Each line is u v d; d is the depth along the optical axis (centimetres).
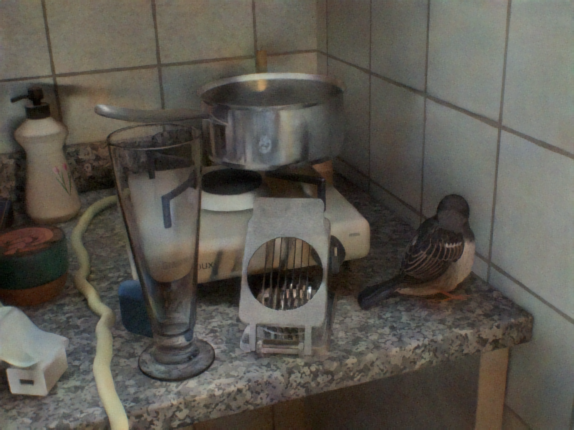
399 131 96.3
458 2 79.1
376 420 109.3
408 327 73.4
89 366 68.8
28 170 98.8
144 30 108.5
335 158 118.2
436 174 89.1
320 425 135.0
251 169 85.7
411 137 93.5
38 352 65.9
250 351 68.7
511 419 82.1
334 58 112.4
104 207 104.4
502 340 74.2
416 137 92.3
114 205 106.1
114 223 100.3
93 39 106.5
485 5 74.7
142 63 110.0
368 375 69.8
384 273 84.2
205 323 75.3
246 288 69.7
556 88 66.7
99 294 79.4
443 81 84.4
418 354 71.1
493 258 80.4
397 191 99.6
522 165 73.1
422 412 94.4
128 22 107.4
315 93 97.1
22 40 103.4
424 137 90.4
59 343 71.0
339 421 124.9
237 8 112.0
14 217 103.4
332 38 111.9
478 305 76.9
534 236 73.1
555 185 68.9
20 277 77.4
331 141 87.5
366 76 103.0
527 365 77.6
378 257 88.1
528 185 72.7
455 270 76.0
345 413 121.5
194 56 112.3
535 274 73.9
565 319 70.6
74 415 62.1
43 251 77.7
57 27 104.3
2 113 105.8
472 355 73.6
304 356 68.7
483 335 73.1
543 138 69.5
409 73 91.5
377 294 77.2
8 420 61.8
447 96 84.1
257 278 84.1
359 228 81.6
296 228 71.0
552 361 73.5
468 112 80.6
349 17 105.2
